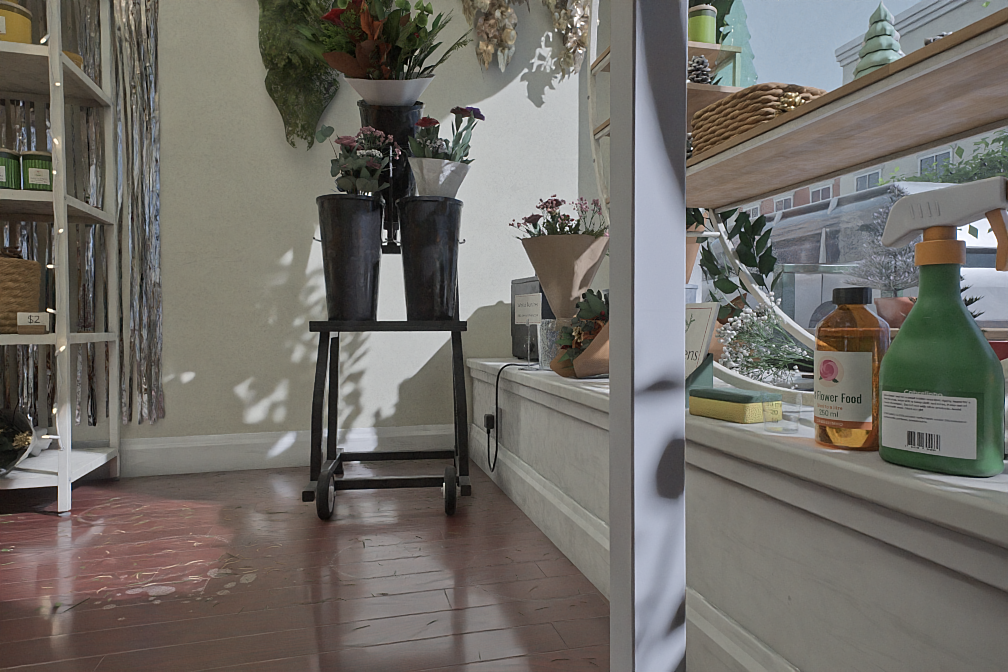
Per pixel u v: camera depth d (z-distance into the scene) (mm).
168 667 848
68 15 1842
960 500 444
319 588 1087
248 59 1966
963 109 786
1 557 1257
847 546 568
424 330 1530
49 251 1844
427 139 1484
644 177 356
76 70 1594
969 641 463
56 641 923
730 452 696
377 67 1457
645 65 355
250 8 1966
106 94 1820
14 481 1488
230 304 1965
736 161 1020
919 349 514
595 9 1446
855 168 1052
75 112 1855
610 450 386
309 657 866
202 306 1945
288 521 1453
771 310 1009
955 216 502
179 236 1926
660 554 362
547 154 2212
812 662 613
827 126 844
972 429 487
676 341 362
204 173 1941
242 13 1960
